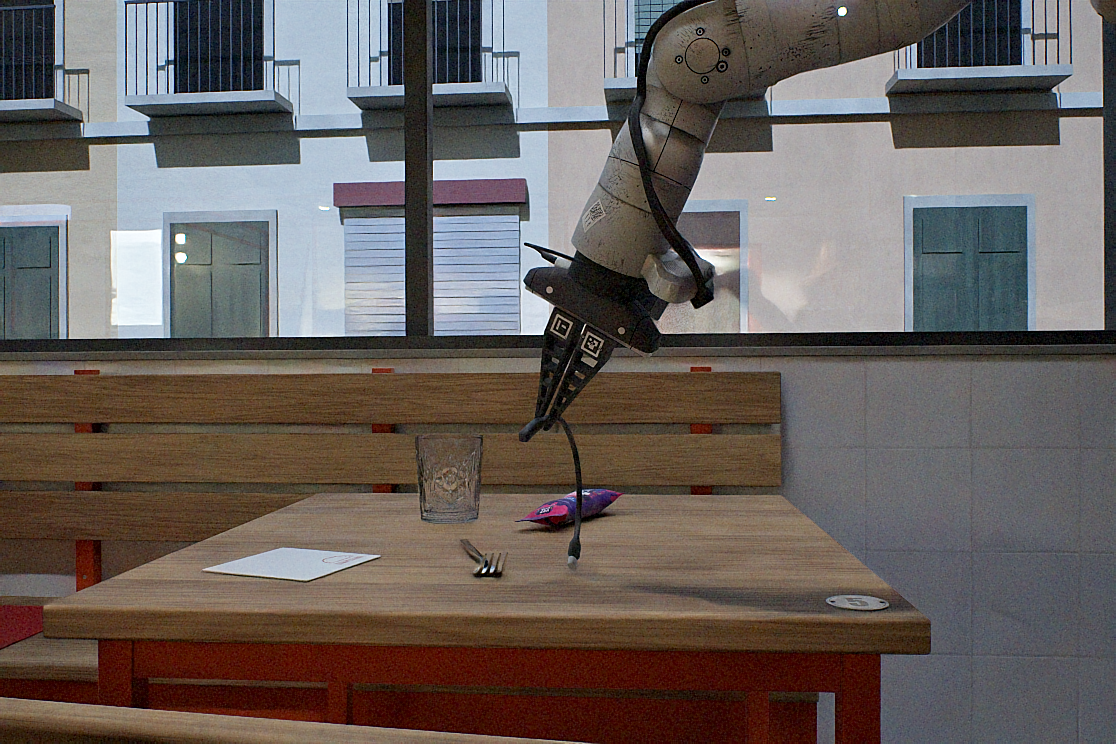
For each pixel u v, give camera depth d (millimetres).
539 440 1863
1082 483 1818
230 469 1923
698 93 673
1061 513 1822
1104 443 1814
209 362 1983
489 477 1873
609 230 730
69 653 1611
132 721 289
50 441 1960
